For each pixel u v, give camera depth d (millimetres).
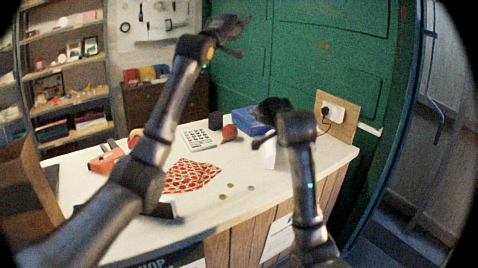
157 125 452
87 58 1698
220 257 731
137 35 2135
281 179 779
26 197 326
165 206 571
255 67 1993
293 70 1630
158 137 460
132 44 2149
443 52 965
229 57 2295
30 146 383
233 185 742
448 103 1041
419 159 1363
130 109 2077
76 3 1581
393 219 1645
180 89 474
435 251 1162
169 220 595
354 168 1358
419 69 787
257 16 1780
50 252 194
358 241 1495
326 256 437
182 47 479
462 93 861
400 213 1696
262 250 892
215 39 527
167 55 2455
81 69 1943
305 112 456
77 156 840
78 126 1901
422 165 1341
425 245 1266
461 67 853
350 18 1096
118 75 2226
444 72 1010
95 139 2342
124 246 492
